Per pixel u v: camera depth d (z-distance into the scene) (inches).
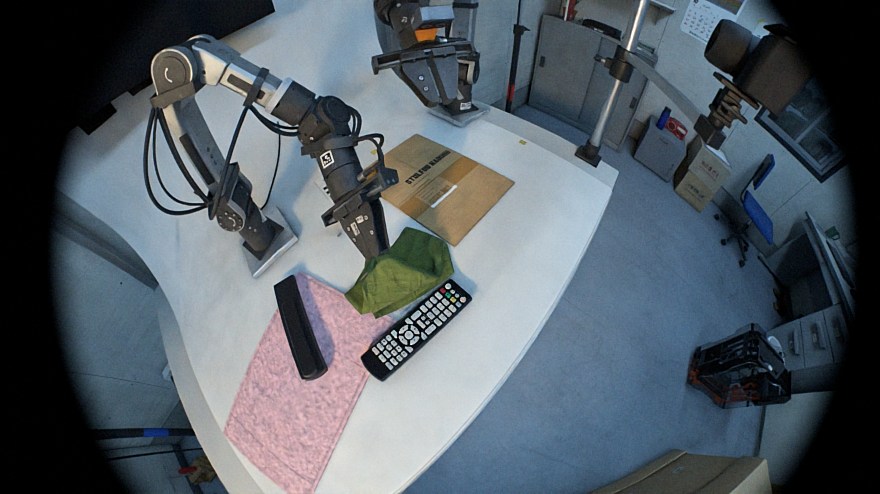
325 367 13.81
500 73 58.04
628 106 56.38
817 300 25.52
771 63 2.61
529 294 17.18
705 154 46.27
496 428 34.91
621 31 45.92
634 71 46.59
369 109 27.36
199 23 7.05
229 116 16.94
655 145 59.63
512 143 25.16
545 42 57.34
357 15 20.51
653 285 46.81
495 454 32.54
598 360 39.80
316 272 17.84
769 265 46.25
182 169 8.08
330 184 12.71
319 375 13.52
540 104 77.46
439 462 31.89
